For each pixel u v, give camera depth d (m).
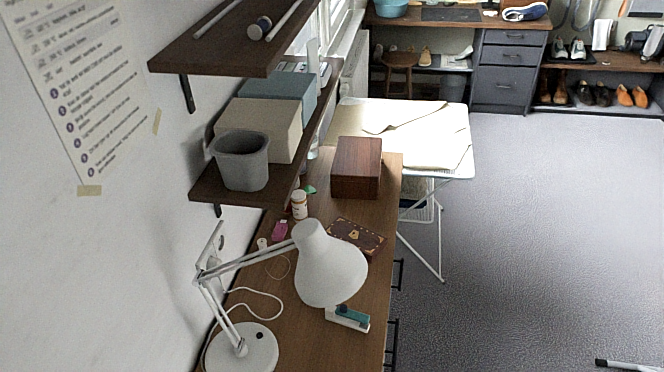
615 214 2.665
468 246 2.496
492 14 3.279
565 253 2.433
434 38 3.824
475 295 2.231
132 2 0.694
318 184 1.530
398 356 1.982
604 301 2.178
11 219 0.513
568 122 3.517
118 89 0.676
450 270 2.363
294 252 1.282
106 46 0.642
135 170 0.740
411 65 3.410
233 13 0.932
